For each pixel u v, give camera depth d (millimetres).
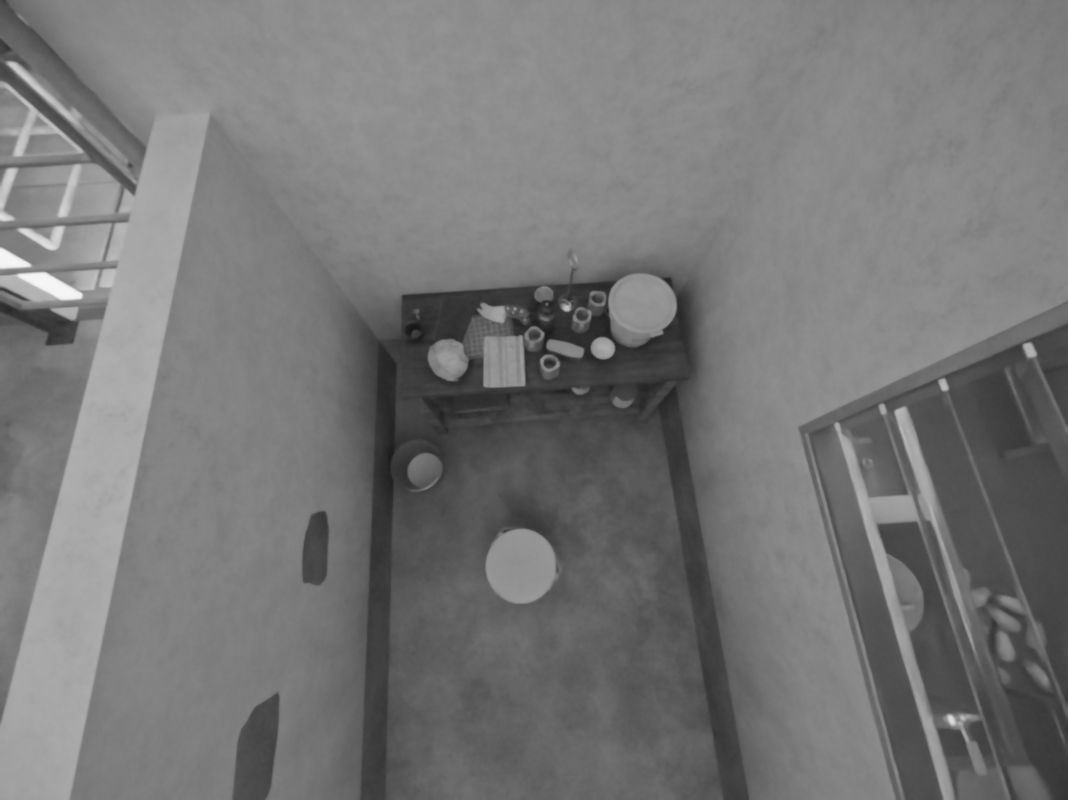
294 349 1601
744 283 1636
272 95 1196
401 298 2170
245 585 1245
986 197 783
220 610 1141
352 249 1806
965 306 833
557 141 1390
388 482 2563
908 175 933
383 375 2603
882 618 1097
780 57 1189
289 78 1157
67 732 783
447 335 2057
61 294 2116
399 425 2768
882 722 1112
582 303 2108
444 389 1984
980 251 799
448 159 1426
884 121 984
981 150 786
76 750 775
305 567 1572
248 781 1200
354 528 2031
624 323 1814
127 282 1065
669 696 2303
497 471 2672
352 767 1845
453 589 2473
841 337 1160
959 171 827
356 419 2143
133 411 965
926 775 998
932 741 977
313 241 1746
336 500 1863
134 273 1072
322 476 1752
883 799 1122
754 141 1439
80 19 1005
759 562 1663
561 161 1463
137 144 1235
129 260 1084
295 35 1064
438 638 2399
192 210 1137
